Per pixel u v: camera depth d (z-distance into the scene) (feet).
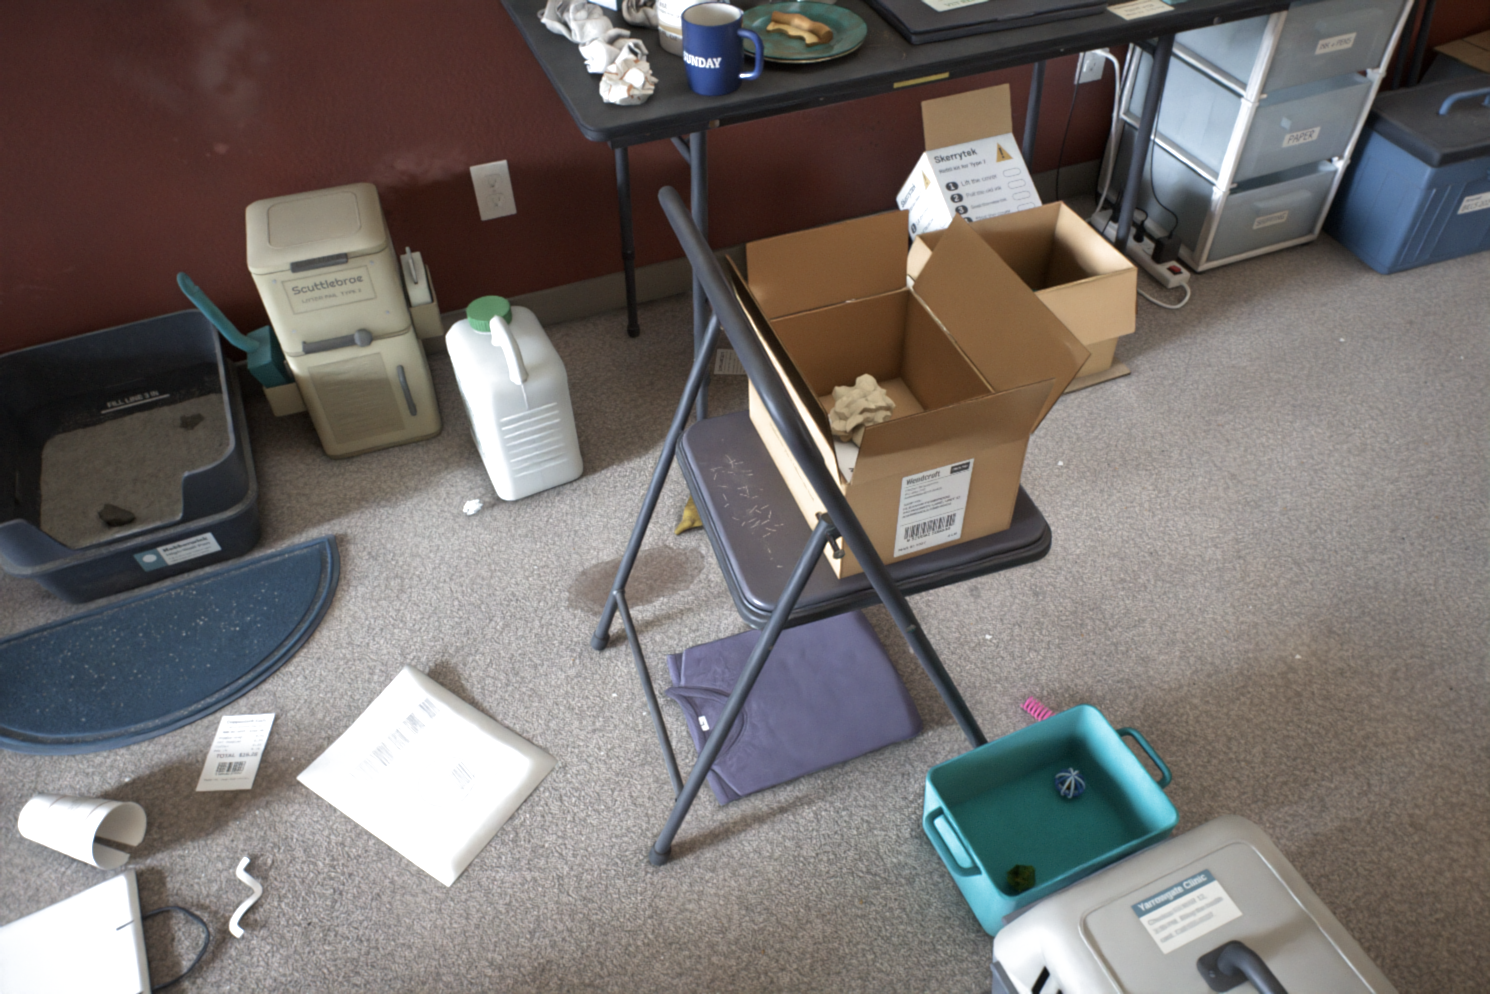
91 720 5.391
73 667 5.621
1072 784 4.929
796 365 3.610
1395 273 7.931
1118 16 5.332
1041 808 4.984
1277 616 5.753
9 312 6.245
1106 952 3.598
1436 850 4.827
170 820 5.034
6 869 4.879
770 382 3.148
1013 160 7.597
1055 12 5.259
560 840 4.931
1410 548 6.071
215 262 6.504
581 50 4.953
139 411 6.769
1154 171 8.552
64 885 4.821
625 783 5.128
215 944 4.625
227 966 4.559
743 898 4.727
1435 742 5.208
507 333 5.836
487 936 4.629
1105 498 6.383
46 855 4.923
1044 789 5.051
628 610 5.304
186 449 6.525
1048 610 5.808
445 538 6.249
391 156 6.479
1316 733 5.253
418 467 6.668
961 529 4.107
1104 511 6.310
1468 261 8.022
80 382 6.535
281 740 5.325
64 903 4.748
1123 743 4.747
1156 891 3.740
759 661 3.989
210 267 6.513
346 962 4.563
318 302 5.956
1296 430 6.767
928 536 4.062
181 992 4.488
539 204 7.054
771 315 4.359
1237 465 6.558
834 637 5.646
